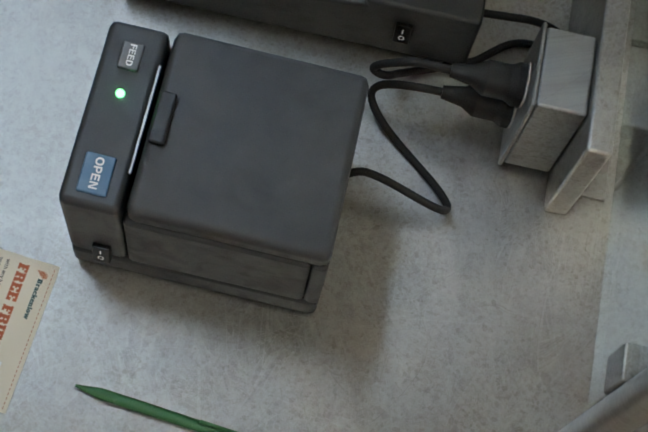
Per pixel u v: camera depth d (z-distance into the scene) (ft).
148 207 2.847
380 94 3.513
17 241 3.279
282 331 3.263
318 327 3.275
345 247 3.355
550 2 3.660
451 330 3.305
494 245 3.395
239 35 3.534
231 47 3.001
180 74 2.963
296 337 3.261
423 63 3.243
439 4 3.320
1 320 3.204
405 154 3.438
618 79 3.118
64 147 3.376
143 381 3.188
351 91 2.993
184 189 2.870
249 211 2.868
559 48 3.162
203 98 2.948
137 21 3.520
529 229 3.419
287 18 3.477
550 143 3.281
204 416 3.172
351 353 3.260
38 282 3.246
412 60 3.252
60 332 3.210
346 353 3.259
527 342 3.313
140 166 2.884
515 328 3.323
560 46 3.164
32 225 3.297
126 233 2.979
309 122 2.956
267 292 3.183
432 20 3.339
